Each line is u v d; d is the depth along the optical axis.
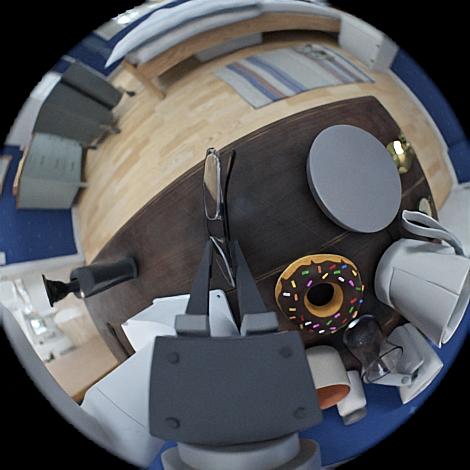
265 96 0.616
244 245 0.186
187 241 0.203
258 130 0.179
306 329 0.140
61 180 0.674
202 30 0.282
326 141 0.128
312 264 0.138
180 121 0.746
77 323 1.465
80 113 0.450
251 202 0.182
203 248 0.199
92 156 1.011
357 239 0.154
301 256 0.172
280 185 0.173
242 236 0.186
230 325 0.183
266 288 0.184
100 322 0.297
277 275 0.180
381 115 0.121
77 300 1.283
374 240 0.148
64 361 0.302
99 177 0.958
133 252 0.230
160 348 0.058
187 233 0.203
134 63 0.365
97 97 0.533
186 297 0.203
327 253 0.165
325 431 0.086
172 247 0.210
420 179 0.113
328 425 0.100
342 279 0.128
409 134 0.400
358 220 0.125
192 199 0.199
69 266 0.886
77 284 0.126
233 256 0.140
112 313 0.268
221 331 0.160
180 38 0.298
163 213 0.210
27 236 0.425
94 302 0.292
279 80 0.588
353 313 0.121
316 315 0.142
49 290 0.077
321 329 0.135
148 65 0.427
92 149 0.952
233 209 0.187
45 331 2.406
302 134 0.161
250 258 0.186
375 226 0.120
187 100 0.730
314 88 0.545
